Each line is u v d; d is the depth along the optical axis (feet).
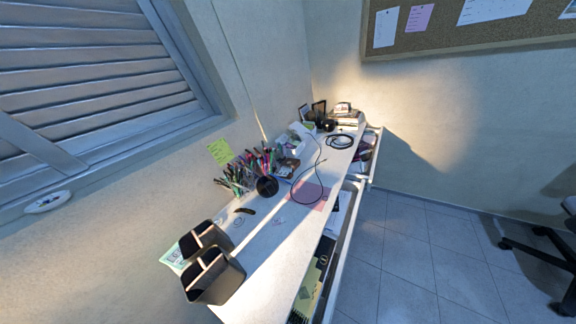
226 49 1.674
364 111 3.462
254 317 1.104
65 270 1.002
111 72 1.233
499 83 2.285
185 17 1.382
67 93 1.079
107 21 1.173
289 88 2.845
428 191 4.088
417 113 3.019
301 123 3.507
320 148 2.866
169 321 1.662
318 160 2.583
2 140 0.883
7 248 0.823
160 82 1.511
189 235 1.374
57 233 0.951
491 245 3.273
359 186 2.176
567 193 2.778
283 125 2.890
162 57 1.494
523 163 2.781
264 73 2.228
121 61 1.277
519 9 1.809
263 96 2.294
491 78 2.288
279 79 2.547
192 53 1.555
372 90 3.111
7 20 0.880
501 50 2.083
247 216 1.832
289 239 1.538
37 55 0.964
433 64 2.468
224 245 1.394
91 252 1.086
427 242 3.478
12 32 0.889
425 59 2.472
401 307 2.689
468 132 2.848
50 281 0.960
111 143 1.286
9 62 0.901
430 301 2.705
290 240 1.529
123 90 1.313
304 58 3.116
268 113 2.460
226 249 1.431
